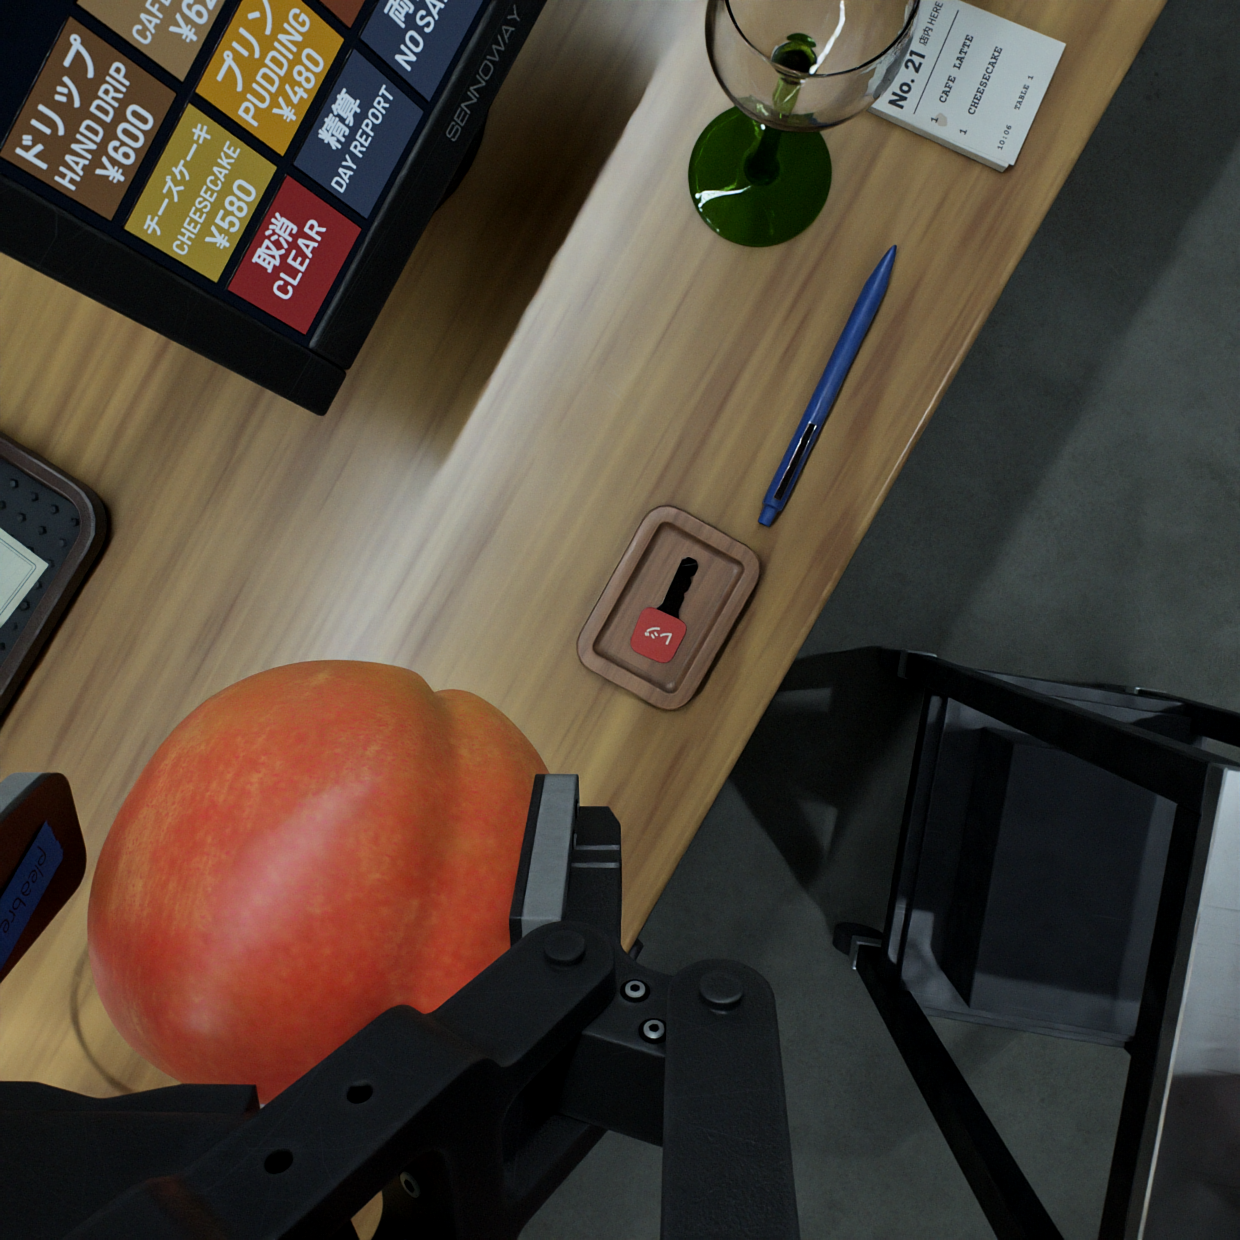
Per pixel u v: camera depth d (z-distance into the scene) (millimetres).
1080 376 1341
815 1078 1385
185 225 302
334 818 148
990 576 1354
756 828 1376
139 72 278
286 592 477
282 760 152
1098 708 1138
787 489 458
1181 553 1344
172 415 476
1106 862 1043
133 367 476
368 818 149
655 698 461
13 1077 489
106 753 482
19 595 473
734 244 464
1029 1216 760
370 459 473
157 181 292
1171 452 1340
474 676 475
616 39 463
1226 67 1321
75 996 486
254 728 158
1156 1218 595
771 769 1373
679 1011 110
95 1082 488
